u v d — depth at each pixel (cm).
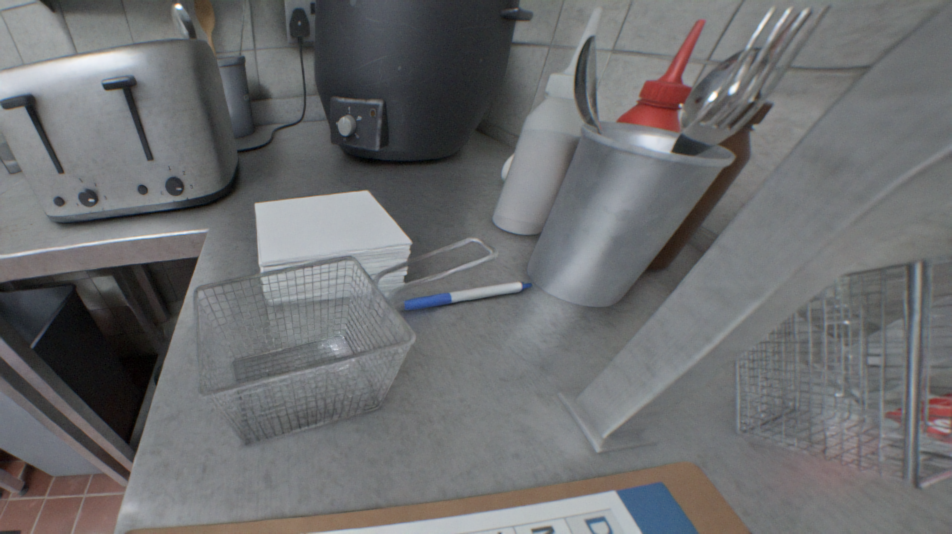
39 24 64.7
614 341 23.3
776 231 9.2
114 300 126.9
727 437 17.3
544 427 18.7
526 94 56.8
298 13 65.7
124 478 100.7
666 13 31.2
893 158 6.8
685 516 14.3
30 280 115.8
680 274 29.3
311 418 18.5
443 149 50.6
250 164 58.6
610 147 19.2
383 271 18.0
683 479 15.6
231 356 23.0
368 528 15.2
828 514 13.7
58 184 39.2
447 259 32.1
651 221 20.0
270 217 29.9
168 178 40.0
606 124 23.1
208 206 44.9
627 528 14.2
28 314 102.5
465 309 26.6
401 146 49.4
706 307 11.7
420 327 25.3
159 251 41.2
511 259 31.8
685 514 14.4
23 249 39.7
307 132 75.7
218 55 74.5
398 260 26.4
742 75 18.1
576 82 20.1
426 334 24.7
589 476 16.5
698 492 15.0
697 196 18.6
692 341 12.4
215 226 40.0
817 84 21.7
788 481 15.1
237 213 42.5
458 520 15.2
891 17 18.7
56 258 40.2
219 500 16.7
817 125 7.8
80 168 38.1
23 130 34.4
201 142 39.3
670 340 13.4
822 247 8.2
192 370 23.2
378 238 26.1
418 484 16.8
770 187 9.1
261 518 16.0
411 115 44.8
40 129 34.2
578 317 25.3
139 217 43.9
